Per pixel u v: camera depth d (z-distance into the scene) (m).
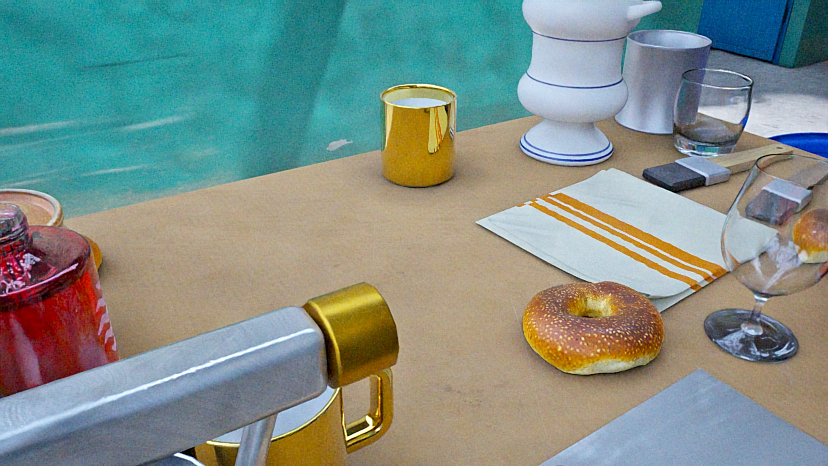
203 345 0.208
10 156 2.112
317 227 0.650
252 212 0.677
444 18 2.745
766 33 4.308
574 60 0.729
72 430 0.182
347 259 0.599
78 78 2.124
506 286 0.562
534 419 0.429
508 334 0.505
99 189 2.297
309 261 0.595
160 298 0.544
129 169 2.323
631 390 0.453
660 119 0.865
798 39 4.170
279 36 2.411
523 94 0.775
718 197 0.713
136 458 0.195
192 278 0.570
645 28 3.393
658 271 0.576
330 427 0.316
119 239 0.628
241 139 2.495
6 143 2.091
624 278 0.563
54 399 0.187
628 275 0.569
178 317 0.522
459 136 0.865
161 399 0.193
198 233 0.639
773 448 0.406
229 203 0.694
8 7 1.951
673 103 0.854
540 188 0.730
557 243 0.617
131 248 0.613
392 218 0.667
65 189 2.239
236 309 0.532
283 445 0.296
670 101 0.852
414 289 0.558
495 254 0.608
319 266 0.588
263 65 2.424
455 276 0.575
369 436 0.375
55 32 2.039
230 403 0.205
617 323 0.467
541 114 0.764
